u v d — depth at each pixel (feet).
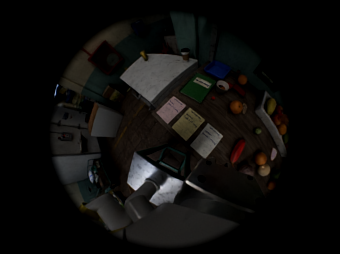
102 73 3.005
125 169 4.732
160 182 1.043
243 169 0.547
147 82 1.458
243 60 0.462
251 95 0.697
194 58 1.234
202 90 1.004
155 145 4.148
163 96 1.470
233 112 0.768
